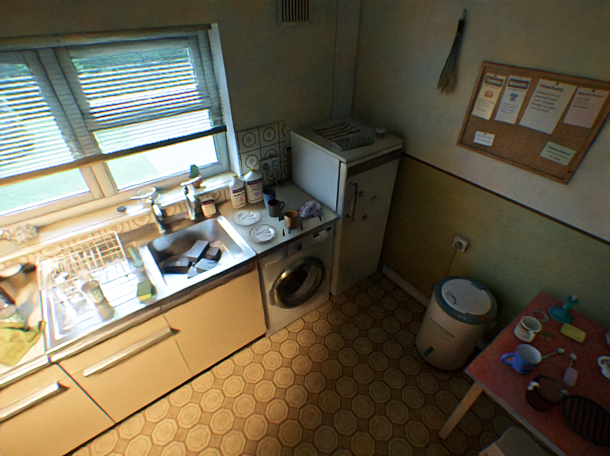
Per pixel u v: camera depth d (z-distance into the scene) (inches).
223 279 65.10
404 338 91.51
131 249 68.70
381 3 74.22
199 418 74.68
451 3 62.08
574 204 57.97
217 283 64.64
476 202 73.59
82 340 52.88
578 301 63.61
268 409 76.26
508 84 59.07
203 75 70.90
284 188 90.23
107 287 61.23
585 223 57.68
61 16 48.57
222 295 69.33
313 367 84.62
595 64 48.82
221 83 71.05
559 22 50.36
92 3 49.91
